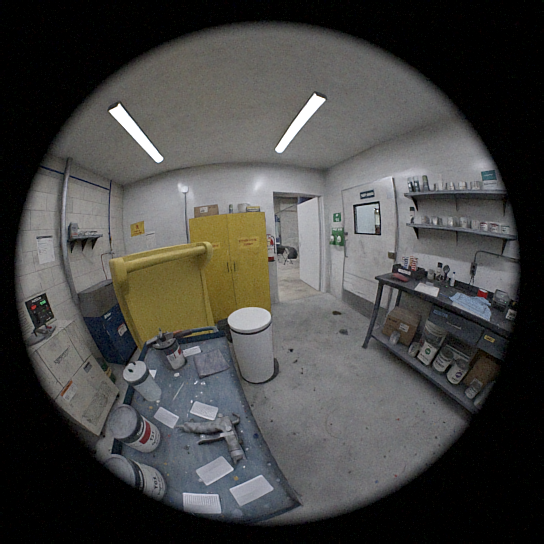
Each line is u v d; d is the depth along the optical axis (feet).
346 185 6.763
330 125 3.410
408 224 3.392
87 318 2.545
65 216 1.451
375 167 4.483
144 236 6.466
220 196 7.189
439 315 1.801
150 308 2.729
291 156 6.485
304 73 1.208
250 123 3.567
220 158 6.086
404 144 2.532
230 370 1.610
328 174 7.932
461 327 1.121
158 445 0.428
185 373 1.464
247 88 1.809
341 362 4.189
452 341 1.743
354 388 3.007
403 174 3.284
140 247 6.524
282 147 5.200
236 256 6.727
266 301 7.638
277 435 2.048
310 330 6.361
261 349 3.466
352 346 4.833
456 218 1.680
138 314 2.423
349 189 6.435
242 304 7.345
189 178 6.429
